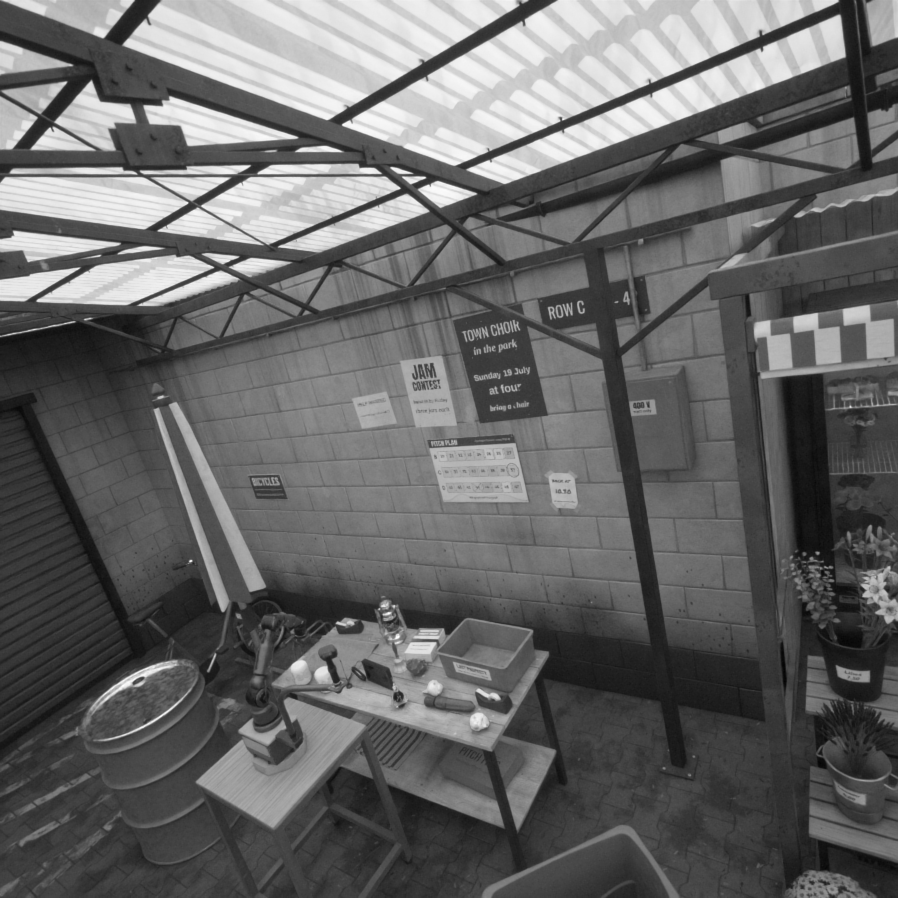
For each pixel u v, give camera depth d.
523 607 3.641
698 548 2.882
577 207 2.592
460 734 2.421
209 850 3.149
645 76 1.770
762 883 2.334
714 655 3.054
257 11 1.271
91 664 5.118
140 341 4.210
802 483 3.939
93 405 5.190
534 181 2.246
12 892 3.221
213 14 1.269
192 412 4.780
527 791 2.721
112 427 5.317
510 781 2.793
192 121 1.711
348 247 2.942
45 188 2.075
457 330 3.154
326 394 3.870
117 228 2.446
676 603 3.060
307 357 3.839
